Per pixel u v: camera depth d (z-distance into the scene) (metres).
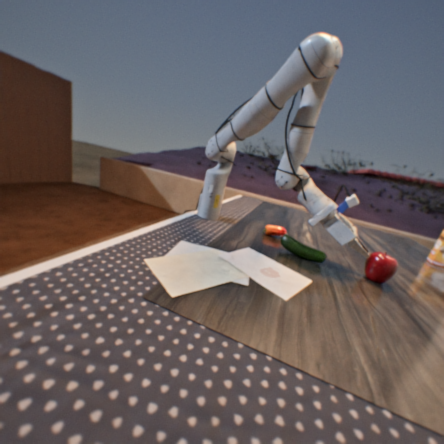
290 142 0.628
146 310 0.340
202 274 0.471
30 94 3.279
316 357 0.318
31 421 0.188
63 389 0.216
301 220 1.274
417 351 0.376
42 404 0.201
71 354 0.251
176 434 0.200
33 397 0.205
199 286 0.426
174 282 0.422
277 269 0.573
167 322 0.326
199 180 3.561
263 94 0.600
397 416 0.260
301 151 0.628
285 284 0.505
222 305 0.387
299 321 0.388
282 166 0.673
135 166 3.725
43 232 2.112
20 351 0.242
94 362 0.247
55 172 3.953
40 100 3.419
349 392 0.275
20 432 0.180
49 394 0.209
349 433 0.231
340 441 0.222
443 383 0.320
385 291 0.581
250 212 1.195
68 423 0.192
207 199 0.878
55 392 0.212
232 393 0.246
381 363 0.333
